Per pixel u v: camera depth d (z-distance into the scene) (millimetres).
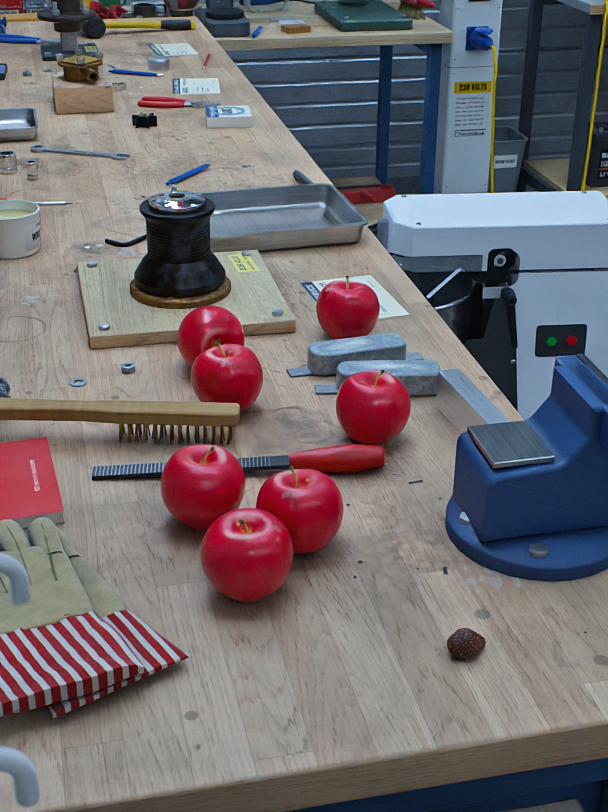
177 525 1150
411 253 2467
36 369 1445
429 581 1075
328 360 1425
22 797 411
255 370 1318
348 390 1258
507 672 967
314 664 973
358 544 1125
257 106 2587
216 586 1023
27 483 1188
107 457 1262
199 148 2295
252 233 1774
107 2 4076
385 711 925
